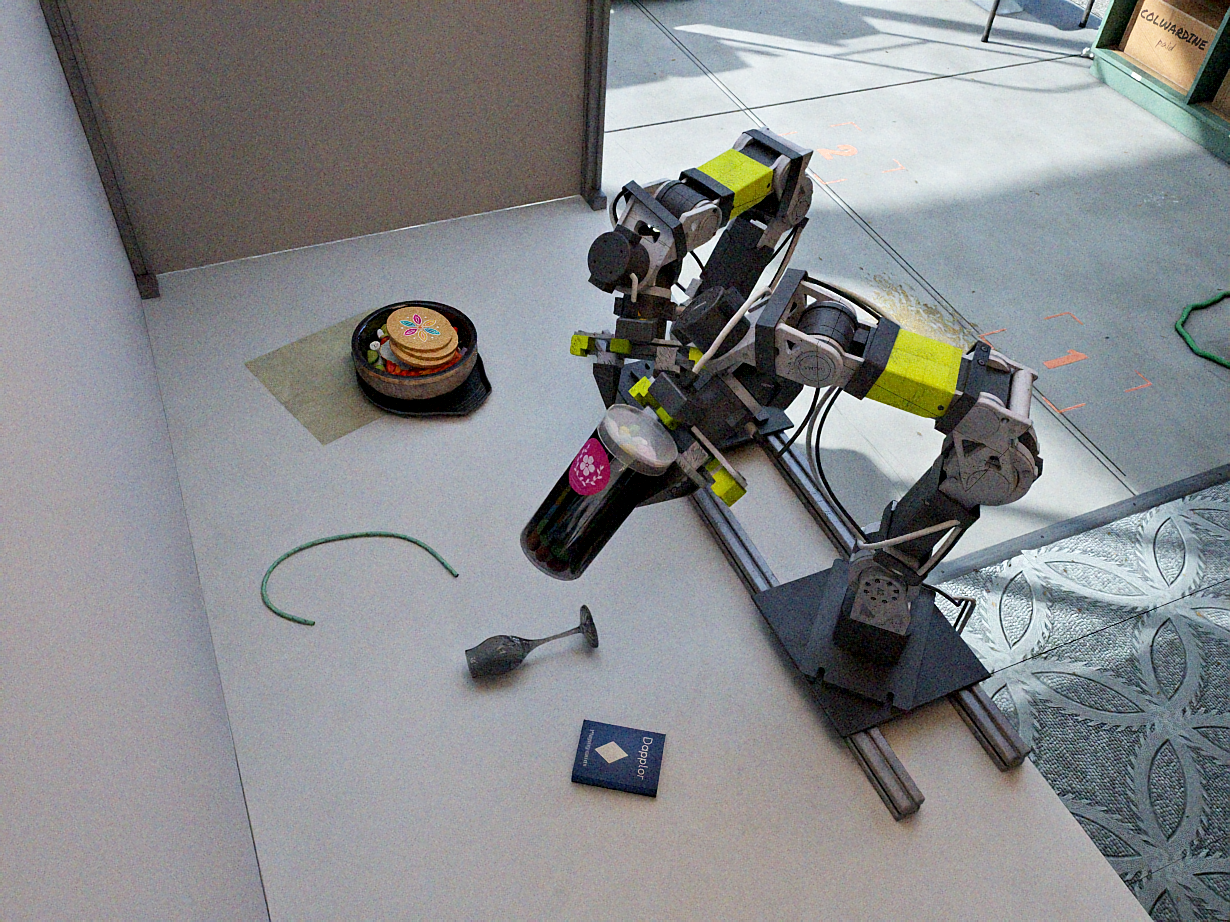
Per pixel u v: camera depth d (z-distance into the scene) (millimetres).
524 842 1048
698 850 1052
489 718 1143
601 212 1867
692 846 1055
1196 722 2089
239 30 1460
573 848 1046
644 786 1078
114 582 660
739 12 4422
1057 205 3464
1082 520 2456
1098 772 1998
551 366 1563
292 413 1459
